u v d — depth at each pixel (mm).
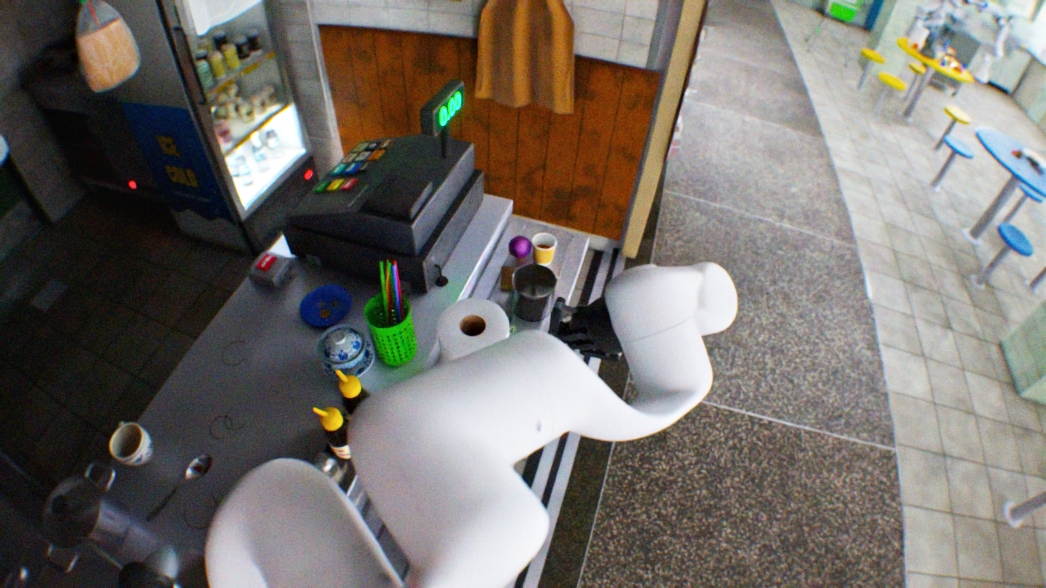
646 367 439
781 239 2737
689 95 3874
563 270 1259
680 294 439
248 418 861
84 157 2488
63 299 2042
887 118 4245
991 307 2552
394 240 1005
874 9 6382
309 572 262
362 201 1005
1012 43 5869
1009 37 5827
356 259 1072
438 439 271
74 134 2324
